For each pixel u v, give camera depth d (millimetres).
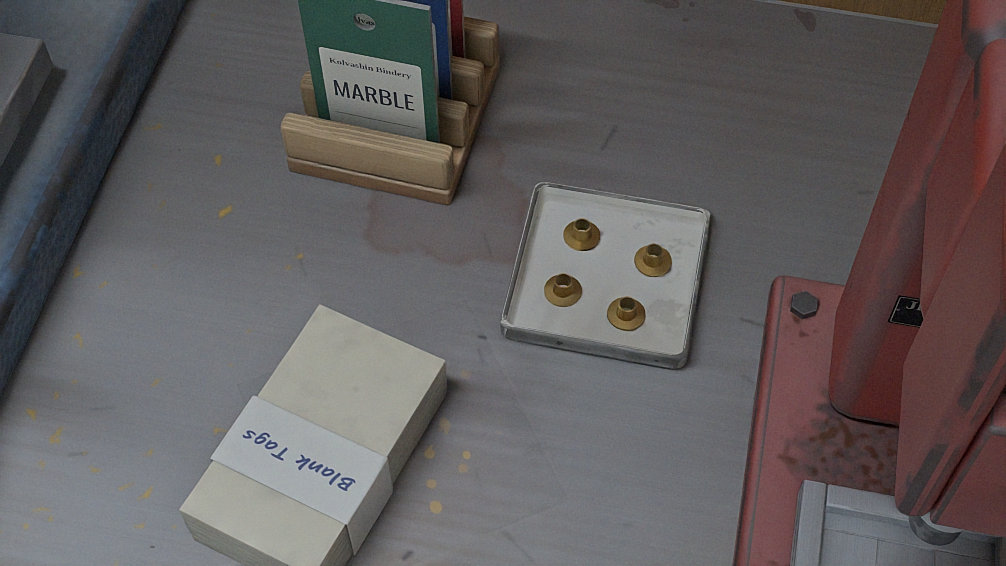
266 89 776
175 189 738
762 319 691
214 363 680
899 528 547
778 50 788
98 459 652
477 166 745
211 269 710
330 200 733
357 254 714
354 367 638
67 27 749
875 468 623
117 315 695
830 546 543
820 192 733
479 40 750
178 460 651
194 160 749
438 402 657
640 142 753
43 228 680
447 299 699
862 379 601
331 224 725
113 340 687
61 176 695
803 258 710
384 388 631
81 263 713
